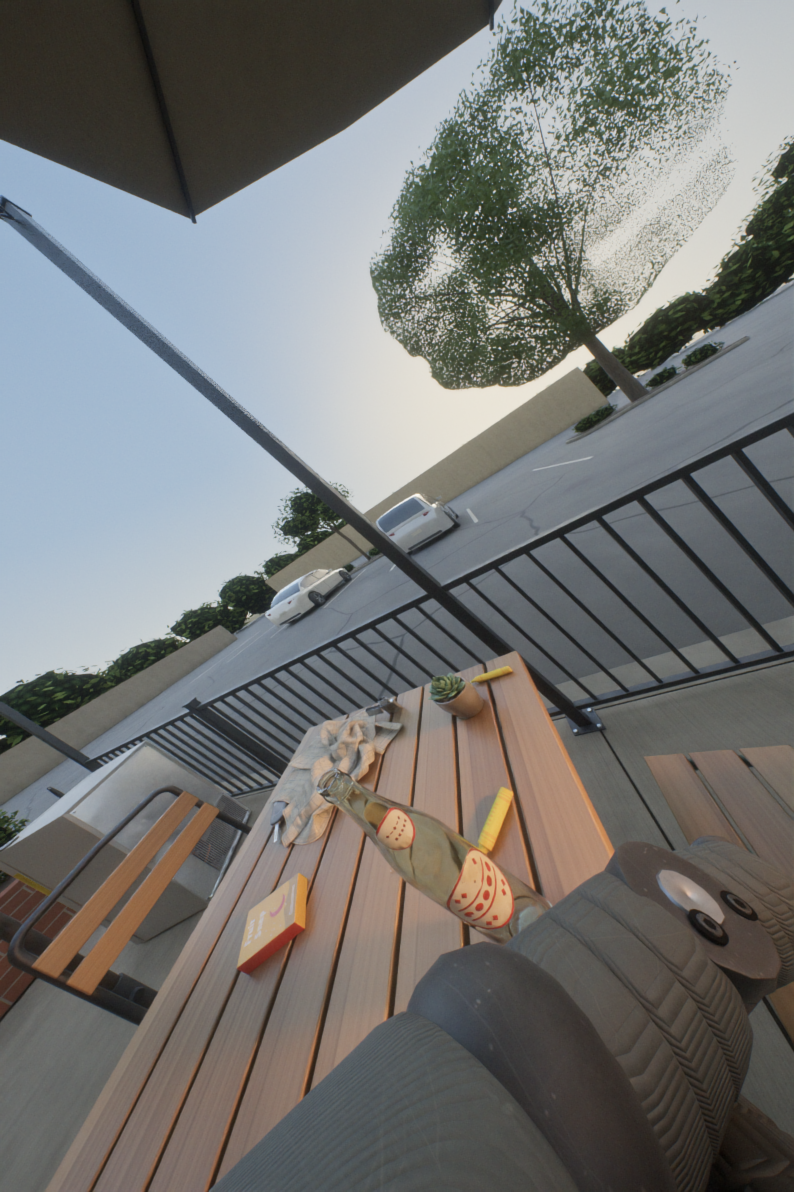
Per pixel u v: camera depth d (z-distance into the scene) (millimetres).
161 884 781
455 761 502
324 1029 298
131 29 496
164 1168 276
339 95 666
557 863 311
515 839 351
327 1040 290
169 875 801
